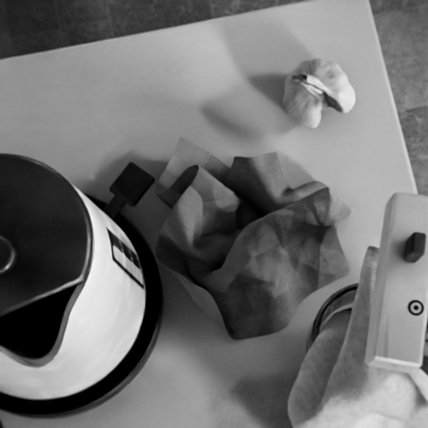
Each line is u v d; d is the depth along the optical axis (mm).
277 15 950
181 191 866
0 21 1925
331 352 753
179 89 934
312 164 917
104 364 813
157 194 867
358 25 946
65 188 686
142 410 869
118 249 759
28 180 685
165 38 946
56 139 924
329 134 923
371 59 939
